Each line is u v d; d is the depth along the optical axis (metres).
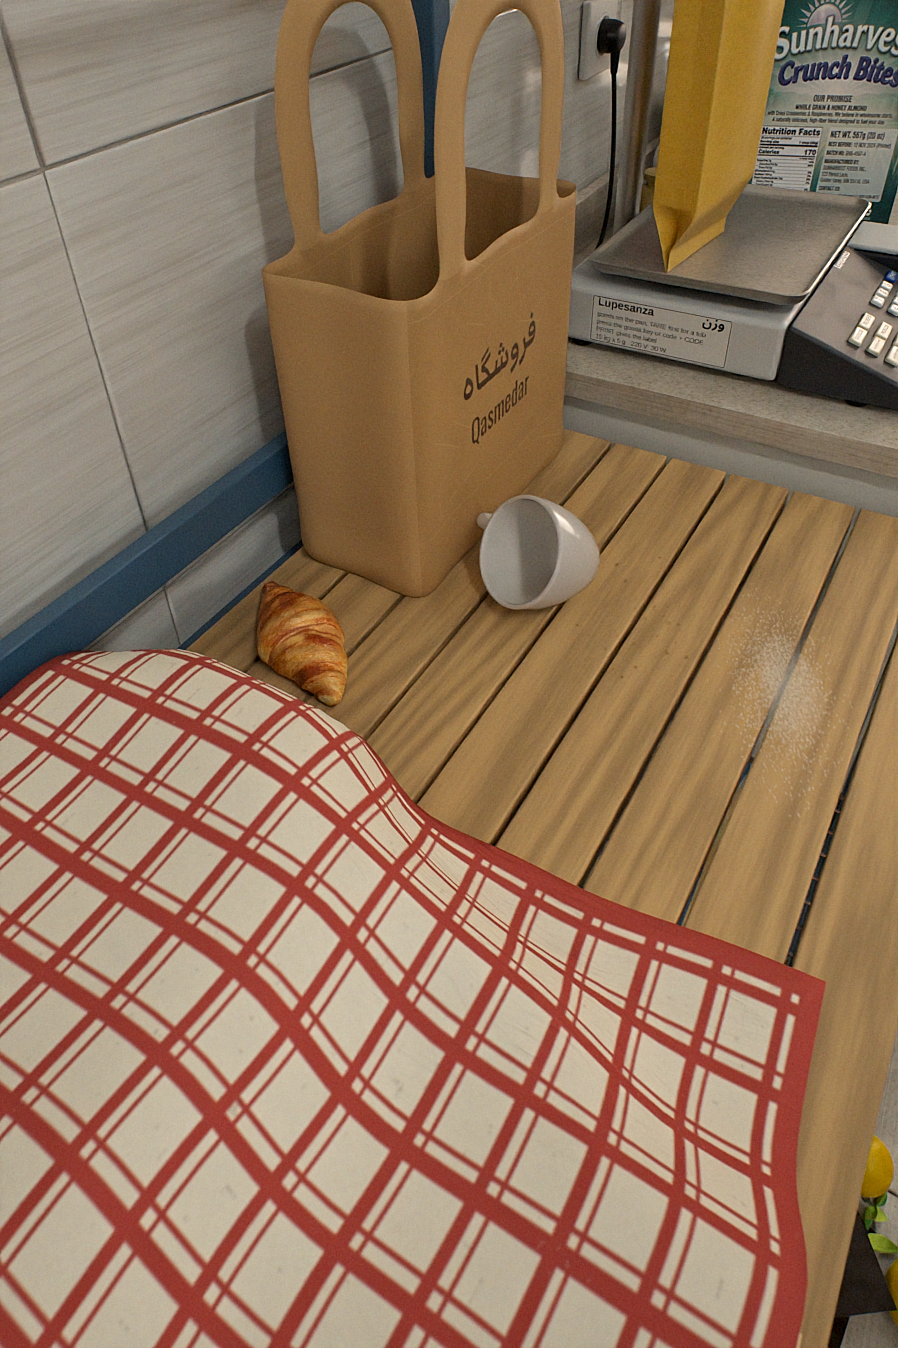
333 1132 0.403
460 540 0.772
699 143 0.851
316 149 0.750
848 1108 0.447
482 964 0.457
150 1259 0.353
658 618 0.723
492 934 0.476
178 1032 0.400
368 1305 0.362
